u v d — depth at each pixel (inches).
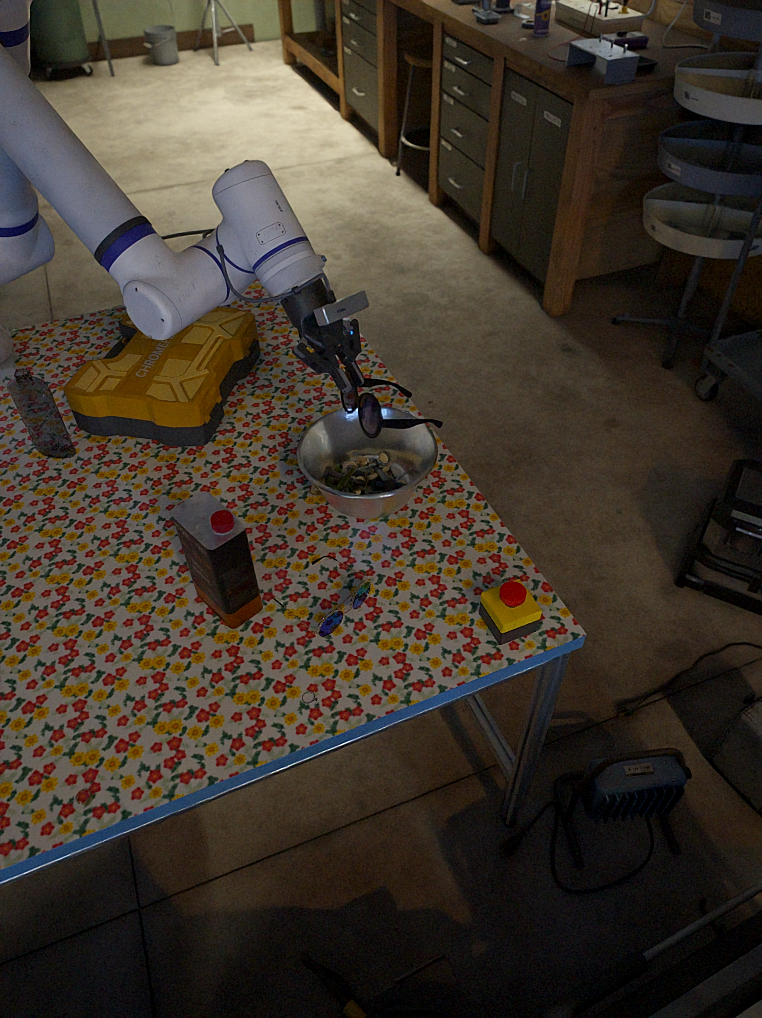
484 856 64.53
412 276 136.57
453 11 130.48
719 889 62.37
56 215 157.35
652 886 62.62
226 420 59.62
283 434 58.27
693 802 67.56
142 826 39.22
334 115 198.59
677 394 110.34
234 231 44.23
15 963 59.33
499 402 109.65
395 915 61.35
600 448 102.06
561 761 70.50
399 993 49.14
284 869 64.03
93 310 129.84
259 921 61.20
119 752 39.78
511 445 102.79
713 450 101.41
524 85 115.12
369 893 62.57
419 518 51.63
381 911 61.58
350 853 64.88
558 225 116.31
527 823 66.46
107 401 55.63
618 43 111.38
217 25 233.89
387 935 60.32
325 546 49.93
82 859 64.87
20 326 126.51
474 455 101.45
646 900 61.86
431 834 65.91
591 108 102.36
